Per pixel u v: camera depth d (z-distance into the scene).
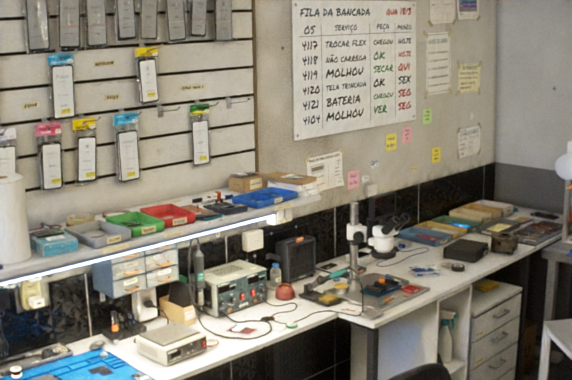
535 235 3.524
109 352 2.356
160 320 2.639
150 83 2.506
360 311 2.658
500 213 3.853
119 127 2.473
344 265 3.208
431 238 3.516
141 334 2.354
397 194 3.572
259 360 3.062
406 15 3.471
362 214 3.408
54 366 2.255
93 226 2.257
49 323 2.375
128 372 2.228
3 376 2.181
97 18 2.351
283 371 3.169
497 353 3.302
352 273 2.942
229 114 2.793
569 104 3.806
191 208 2.467
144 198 2.574
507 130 4.095
